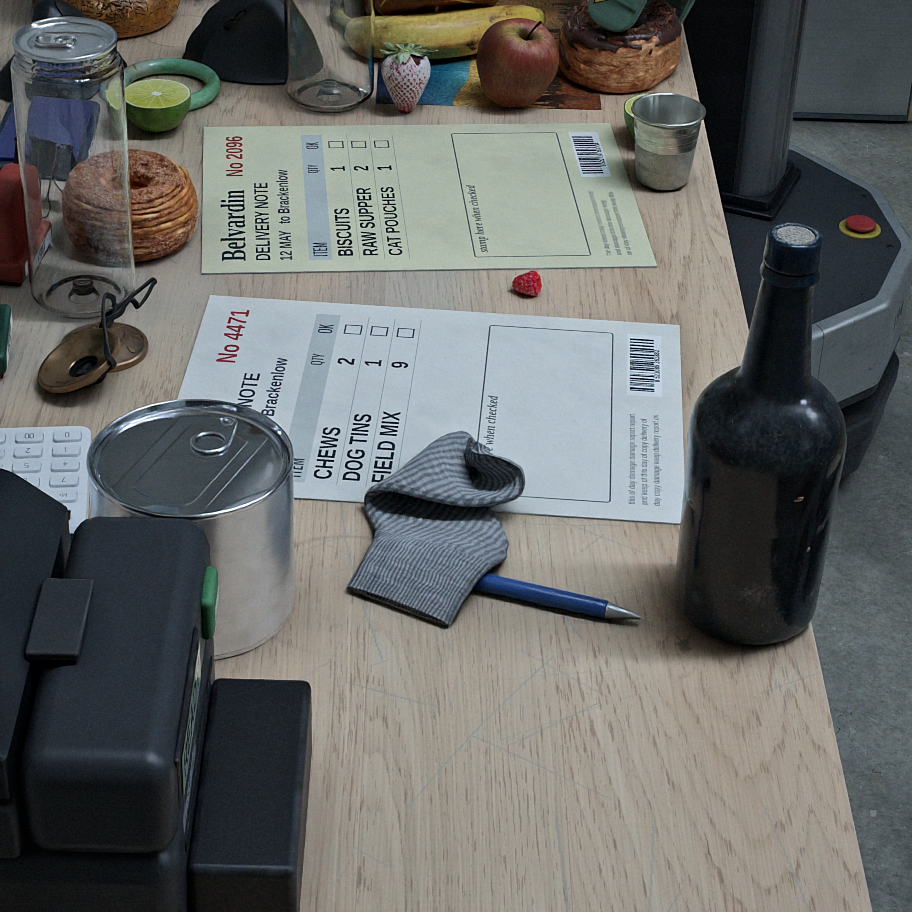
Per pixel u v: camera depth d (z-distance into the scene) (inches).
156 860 34.44
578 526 46.91
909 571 93.92
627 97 64.49
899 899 77.99
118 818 33.60
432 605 44.04
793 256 39.50
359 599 44.60
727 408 41.32
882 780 83.07
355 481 47.91
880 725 85.66
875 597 92.35
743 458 41.03
